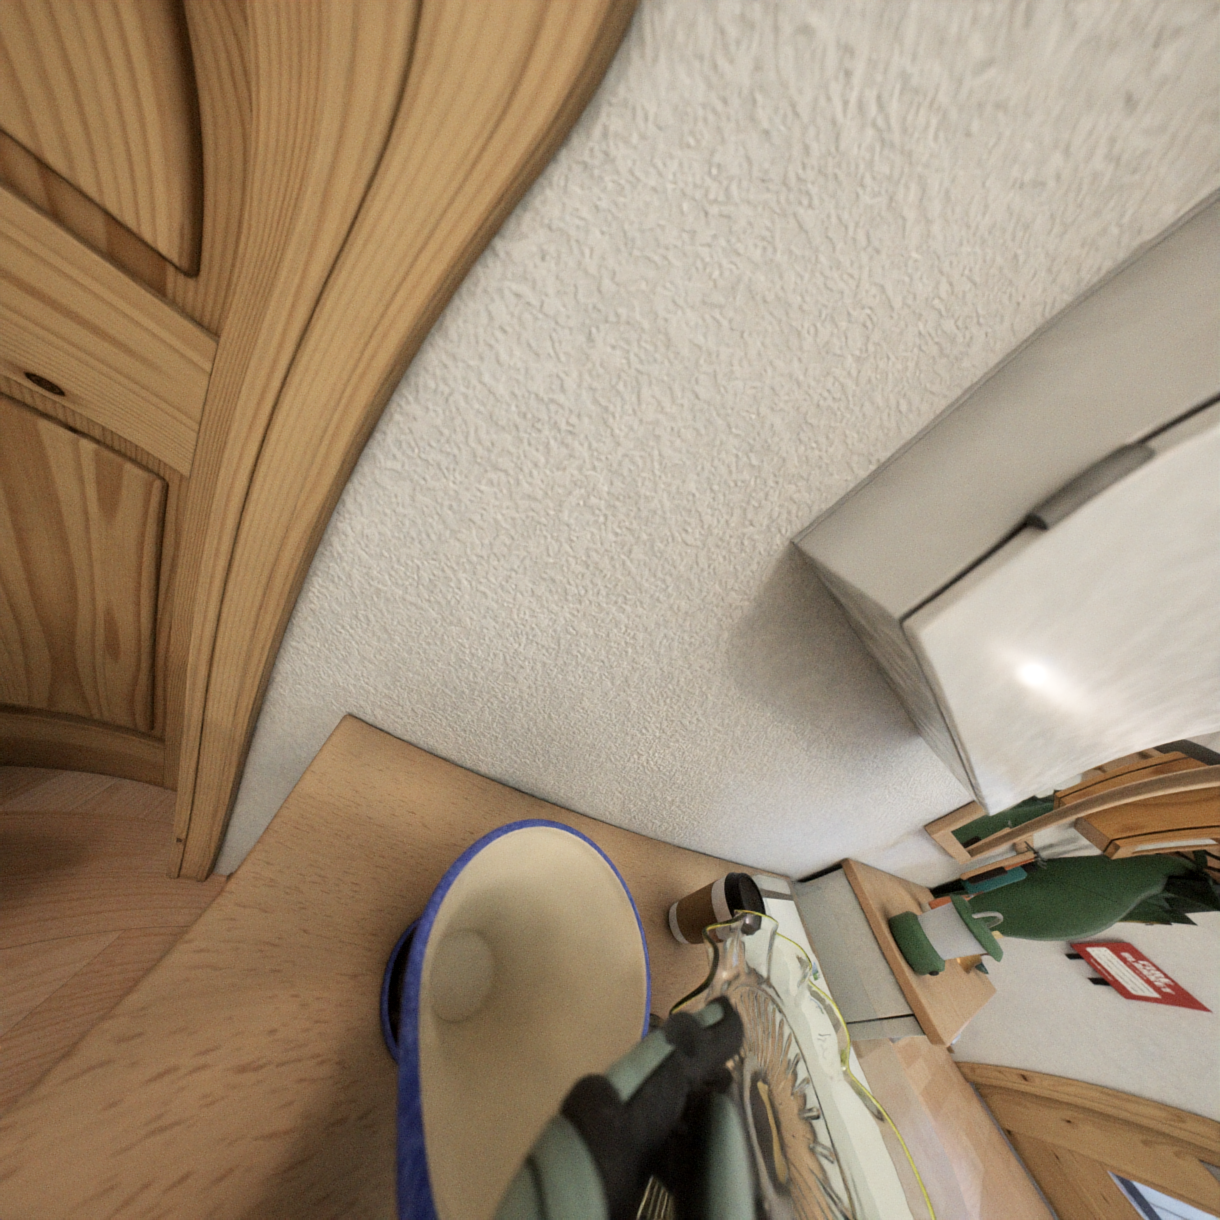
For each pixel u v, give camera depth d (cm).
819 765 35.9
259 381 12.3
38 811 45.4
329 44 8.3
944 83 10.1
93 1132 10.6
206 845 40.9
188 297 19.0
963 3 9.4
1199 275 10.6
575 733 29.3
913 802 46.5
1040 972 195.0
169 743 45.2
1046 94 10.5
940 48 9.7
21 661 34.5
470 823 27.6
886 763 37.6
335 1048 13.5
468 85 8.7
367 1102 13.3
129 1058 11.2
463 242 10.7
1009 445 12.3
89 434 22.8
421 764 28.0
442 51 8.4
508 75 8.6
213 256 18.1
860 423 16.8
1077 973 187.8
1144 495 8.9
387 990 15.7
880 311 13.9
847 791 40.7
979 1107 184.2
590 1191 5.4
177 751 46.5
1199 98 11.1
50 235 17.0
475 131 9.2
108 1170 10.5
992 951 39.4
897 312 13.9
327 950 15.5
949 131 10.6
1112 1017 177.4
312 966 14.7
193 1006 12.1
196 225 17.2
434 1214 7.8
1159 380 9.4
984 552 11.2
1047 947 198.1
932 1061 178.8
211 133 15.8
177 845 40.1
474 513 18.3
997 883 80.5
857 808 44.5
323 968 14.9
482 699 26.3
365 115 8.7
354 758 24.1
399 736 28.4
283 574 17.5
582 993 16.6
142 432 22.2
